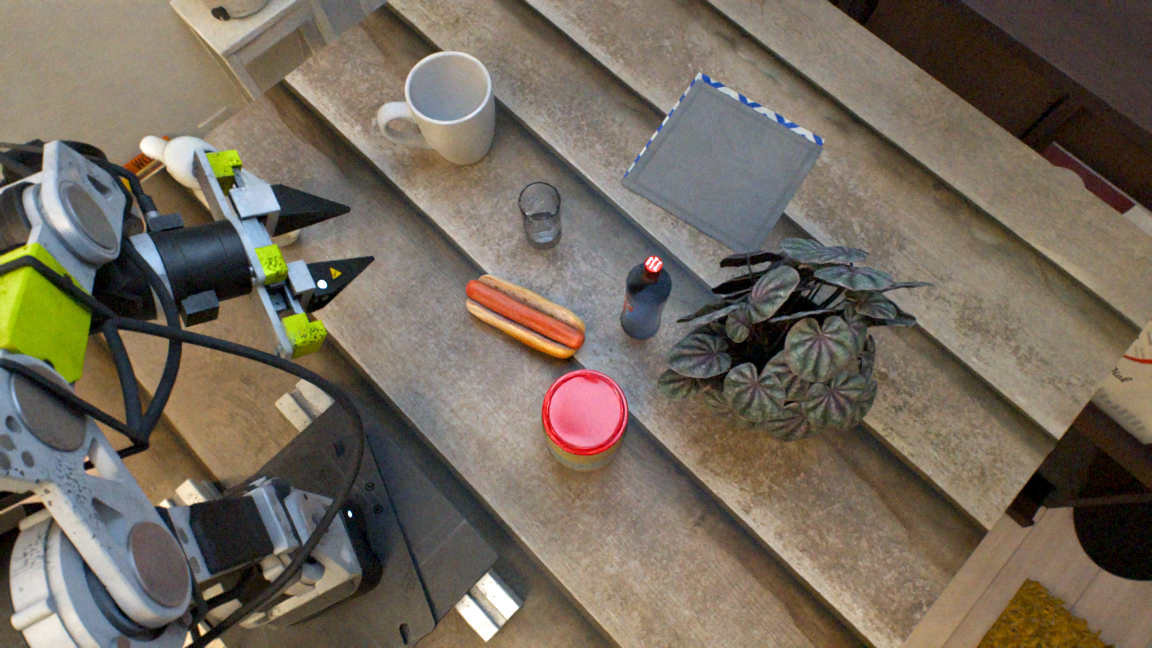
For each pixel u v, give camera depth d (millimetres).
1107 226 746
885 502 654
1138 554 1479
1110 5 839
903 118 786
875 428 676
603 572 633
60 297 320
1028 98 917
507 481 657
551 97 792
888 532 645
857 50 815
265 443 667
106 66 1215
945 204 752
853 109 789
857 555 639
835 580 632
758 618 621
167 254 441
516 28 821
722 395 562
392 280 720
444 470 660
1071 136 908
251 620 459
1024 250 736
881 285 467
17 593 243
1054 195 757
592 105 789
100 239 367
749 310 503
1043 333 707
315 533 436
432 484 611
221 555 351
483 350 697
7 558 250
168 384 342
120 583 259
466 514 648
